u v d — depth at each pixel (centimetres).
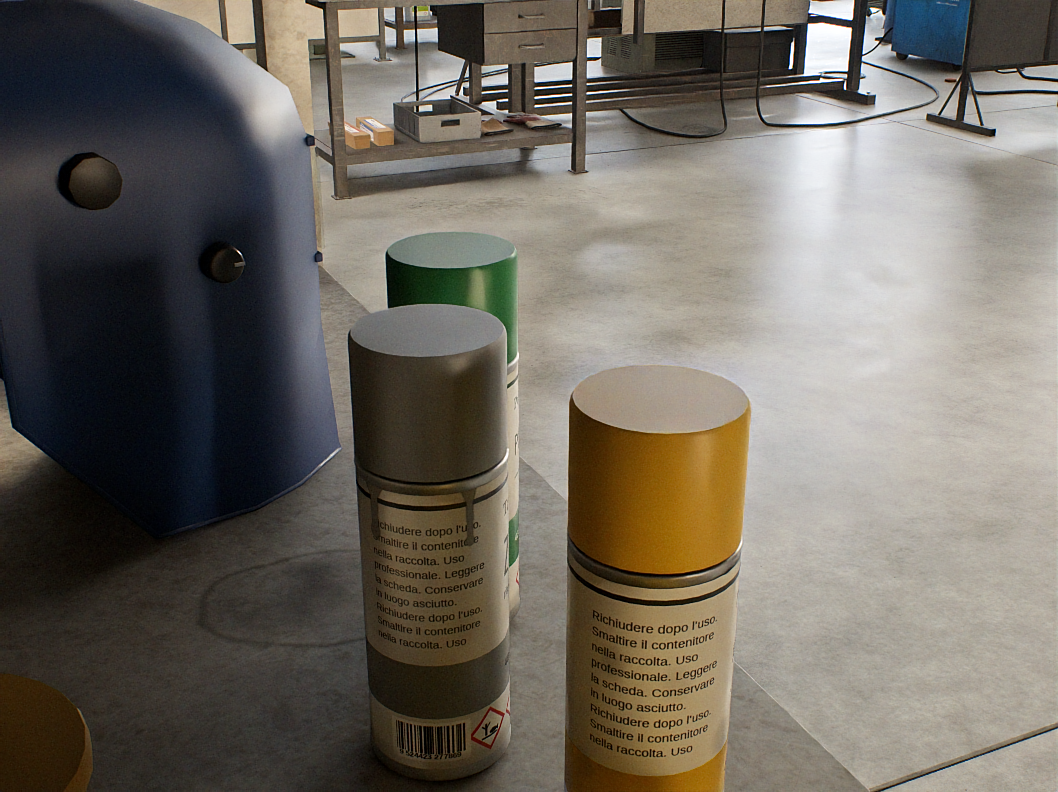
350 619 68.4
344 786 56.2
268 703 61.7
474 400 49.9
